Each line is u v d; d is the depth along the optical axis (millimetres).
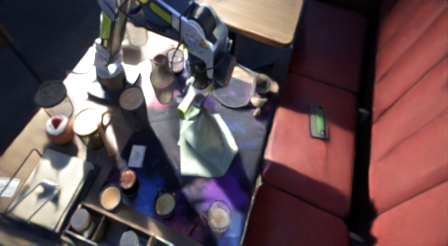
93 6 2411
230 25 1219
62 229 762
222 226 729
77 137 907
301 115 1346
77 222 678
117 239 753
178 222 784
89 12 2370
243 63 2162
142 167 862
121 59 952
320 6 1779
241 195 829
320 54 1556
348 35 1645
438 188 795
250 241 1058
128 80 1013
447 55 956
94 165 855
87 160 869
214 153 864
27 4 2374
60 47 2156
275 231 1071
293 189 1170
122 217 787
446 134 819
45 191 796
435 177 820
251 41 2288
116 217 725
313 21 1701
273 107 1000
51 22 2285
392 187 966
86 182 828
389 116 1124
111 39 783
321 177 1192
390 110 1143
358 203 1314
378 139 1145
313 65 1521
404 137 1018
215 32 646
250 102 1006
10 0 2385
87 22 2309
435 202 772
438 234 732
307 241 1058
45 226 756
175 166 868
